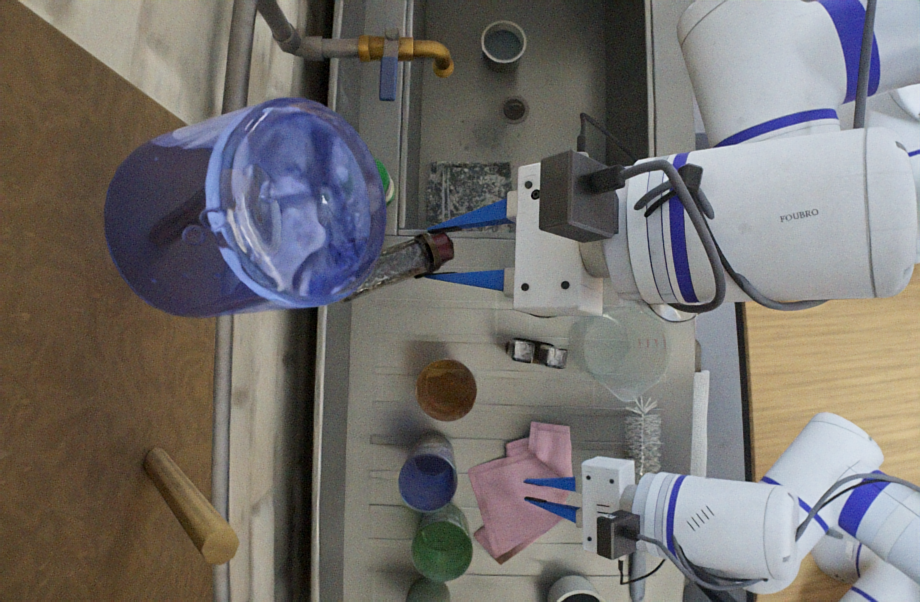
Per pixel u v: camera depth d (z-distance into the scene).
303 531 0.798
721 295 0.286
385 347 0.823
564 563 0.810
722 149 0.307
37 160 0.181
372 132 0.838
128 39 0.330
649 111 0.842
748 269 0.287
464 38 1.100
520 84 1.096
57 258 0.196
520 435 0.818
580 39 1.101
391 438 0.815
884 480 0.493
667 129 0.839
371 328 0.825
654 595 0.807
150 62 0.365
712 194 0.288
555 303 0.362
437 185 1.082
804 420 0.952
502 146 1.091
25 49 0.168
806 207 0.260
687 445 0.818
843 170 0.252
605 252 0.328
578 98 1.095
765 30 0.360
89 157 0.212
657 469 0.790
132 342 0.250
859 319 0.960
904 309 0.961
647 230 0.309
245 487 0.569
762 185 0.274
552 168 0.282
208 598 0.329
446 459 0.676
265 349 0.629
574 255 0.359
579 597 0.765
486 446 0.815
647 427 0.787
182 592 0.295
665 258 0.308
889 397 0.954
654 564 0.810
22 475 0.176
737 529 0.508
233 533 0.176
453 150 1.090
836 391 0.954
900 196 0.235
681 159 0.315
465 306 0.824
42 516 0.185
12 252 0.172
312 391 0.856
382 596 0.807
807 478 0.592
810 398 0.954
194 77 0.438
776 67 0.359
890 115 0.731
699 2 0.386
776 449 0.950
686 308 0.342
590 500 0.641
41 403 0.187
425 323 0.825
